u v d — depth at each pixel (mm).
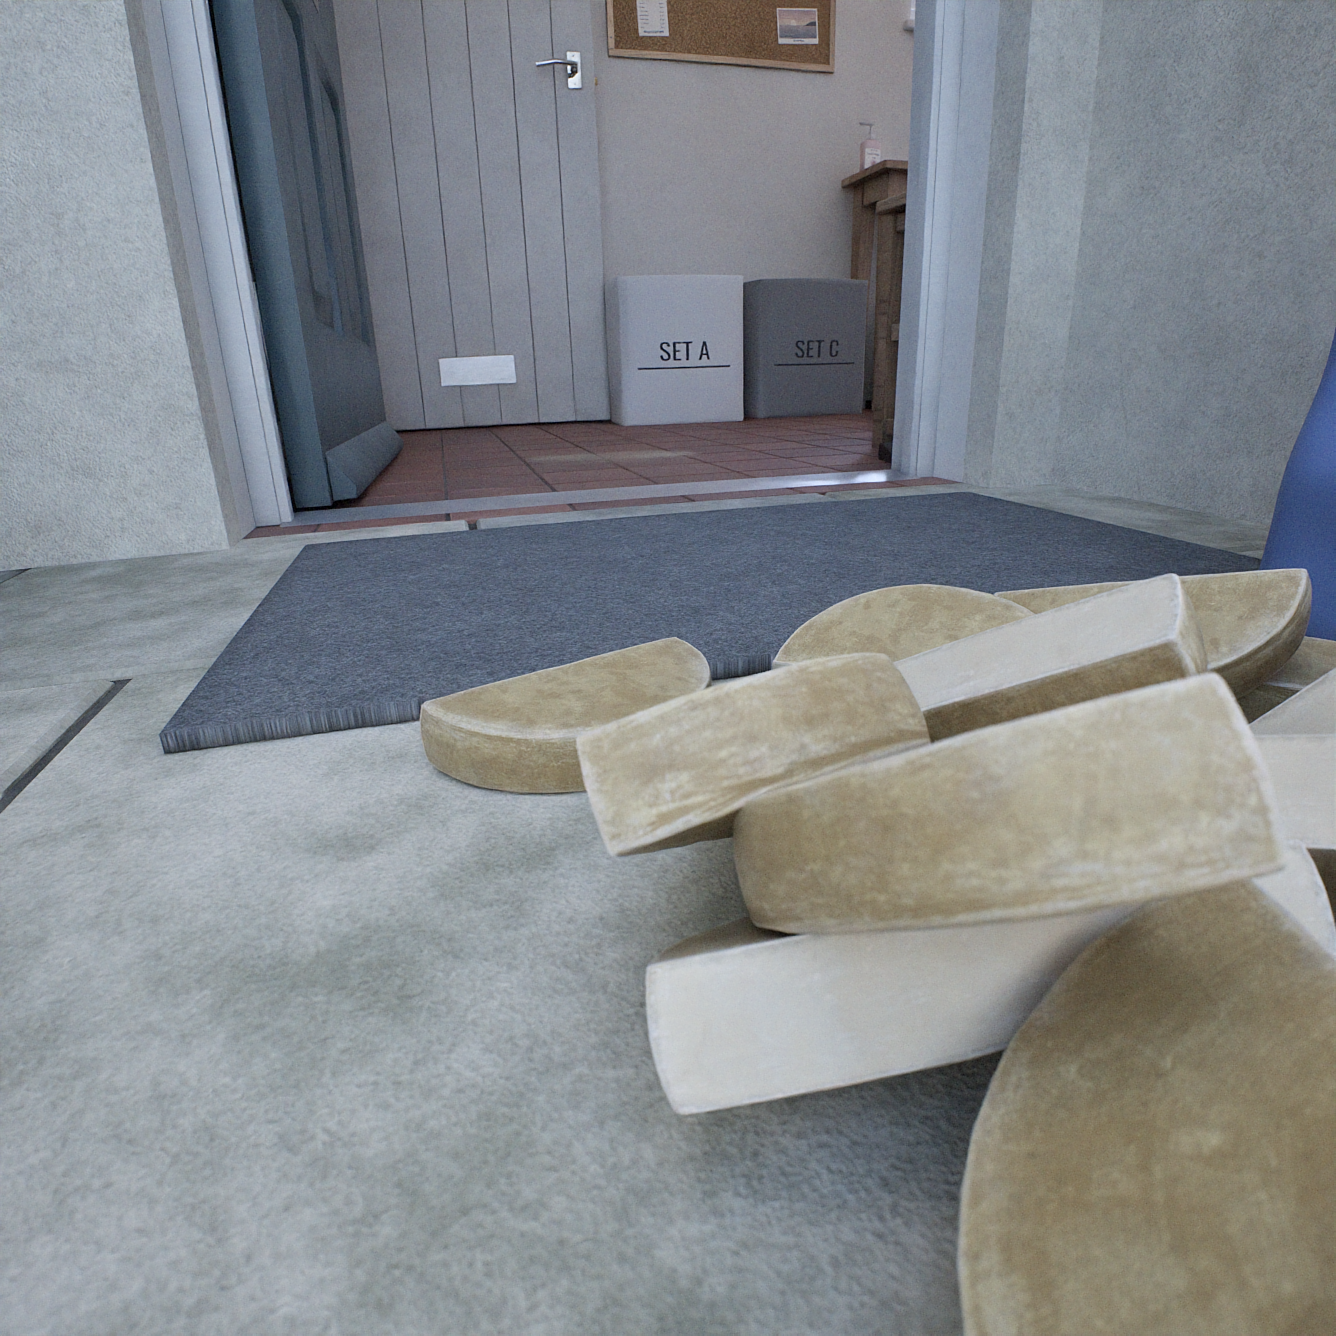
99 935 235
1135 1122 106
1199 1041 110
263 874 264
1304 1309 76
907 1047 146
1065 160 905
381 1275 141
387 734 367
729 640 446
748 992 149
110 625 555
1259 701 333
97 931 237
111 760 349
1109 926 150
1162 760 102
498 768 305
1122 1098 110
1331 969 107
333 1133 170
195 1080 184
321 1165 163
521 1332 132
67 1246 145
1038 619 230
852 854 123
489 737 302
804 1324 132
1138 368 890
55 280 686
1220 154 753
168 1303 136
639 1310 135
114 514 765
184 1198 156
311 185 1106
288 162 934
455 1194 157
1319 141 660
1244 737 101
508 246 2393
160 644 509
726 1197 155
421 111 2218
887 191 2515
